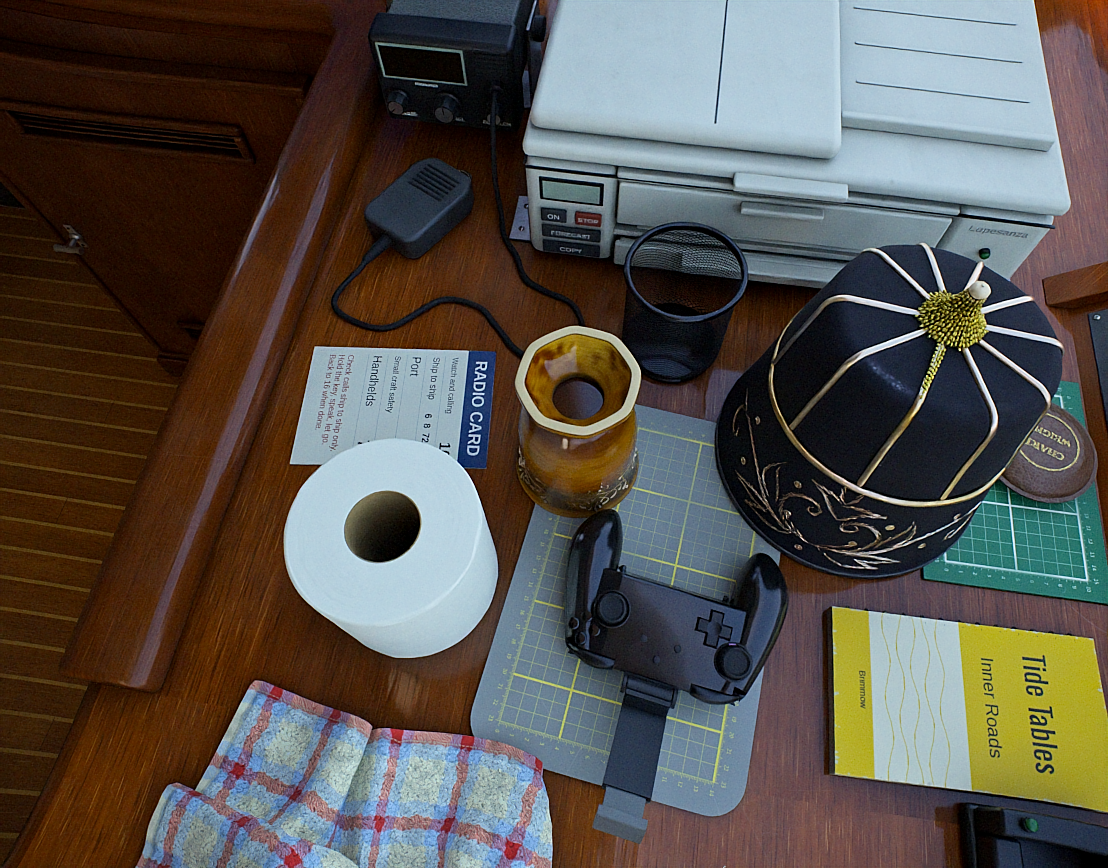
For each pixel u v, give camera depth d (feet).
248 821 1.420
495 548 1.796
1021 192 1.740
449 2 2.148
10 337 5.508
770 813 1.551
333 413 1.950
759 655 1.572
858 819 1.547
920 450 1.352
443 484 1.491
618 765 1.427
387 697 1.647
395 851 1.503
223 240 3.748
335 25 2.498
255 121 3.001
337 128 2.270
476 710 1.627
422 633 1.502
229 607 1.732
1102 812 1.551
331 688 1.655
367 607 1.384
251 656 1.684
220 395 1.865
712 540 1.798
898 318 1.372
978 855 1.478
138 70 2.849
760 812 1.552
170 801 1.502
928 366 1.323
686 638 1.581
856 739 1.576
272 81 2.825
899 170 1.767
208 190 3.422
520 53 2.247
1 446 5.118
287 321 2.002
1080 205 2.282
